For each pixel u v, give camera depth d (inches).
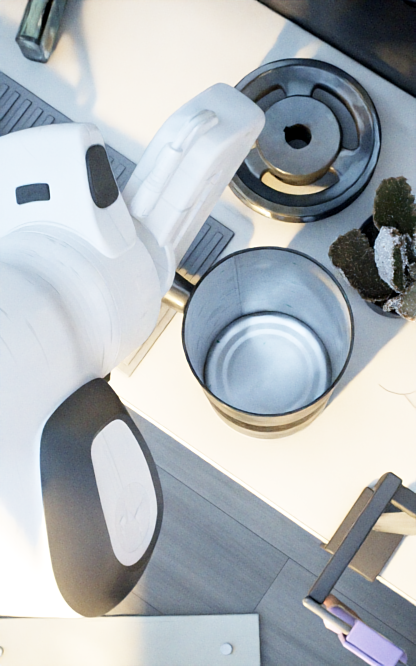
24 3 35.28
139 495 20.38
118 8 35.07
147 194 22.22
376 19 31.07
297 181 32.73
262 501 65.74
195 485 66.12
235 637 64.00
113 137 34.36
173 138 22.33
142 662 64.06
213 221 33.62
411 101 34.02
